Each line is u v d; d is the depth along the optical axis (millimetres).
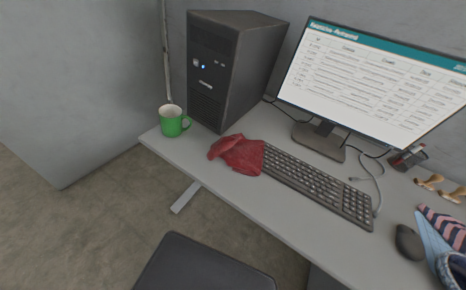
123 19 890
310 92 641
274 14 751
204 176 518
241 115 740
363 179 645
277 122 803
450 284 393
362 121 611
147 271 541
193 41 479
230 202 482
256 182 540
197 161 553
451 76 446
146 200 1129
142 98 1247
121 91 1080
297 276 993
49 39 698
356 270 415
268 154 616
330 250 437
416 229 533
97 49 857
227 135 670
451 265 456
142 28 997
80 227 955
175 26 1054
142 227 1015
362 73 533
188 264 564
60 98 827
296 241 436
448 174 743
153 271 539
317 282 881
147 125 1430
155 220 1055
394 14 574
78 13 733
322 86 609
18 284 763
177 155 554
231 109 601
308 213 499
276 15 749
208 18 419
